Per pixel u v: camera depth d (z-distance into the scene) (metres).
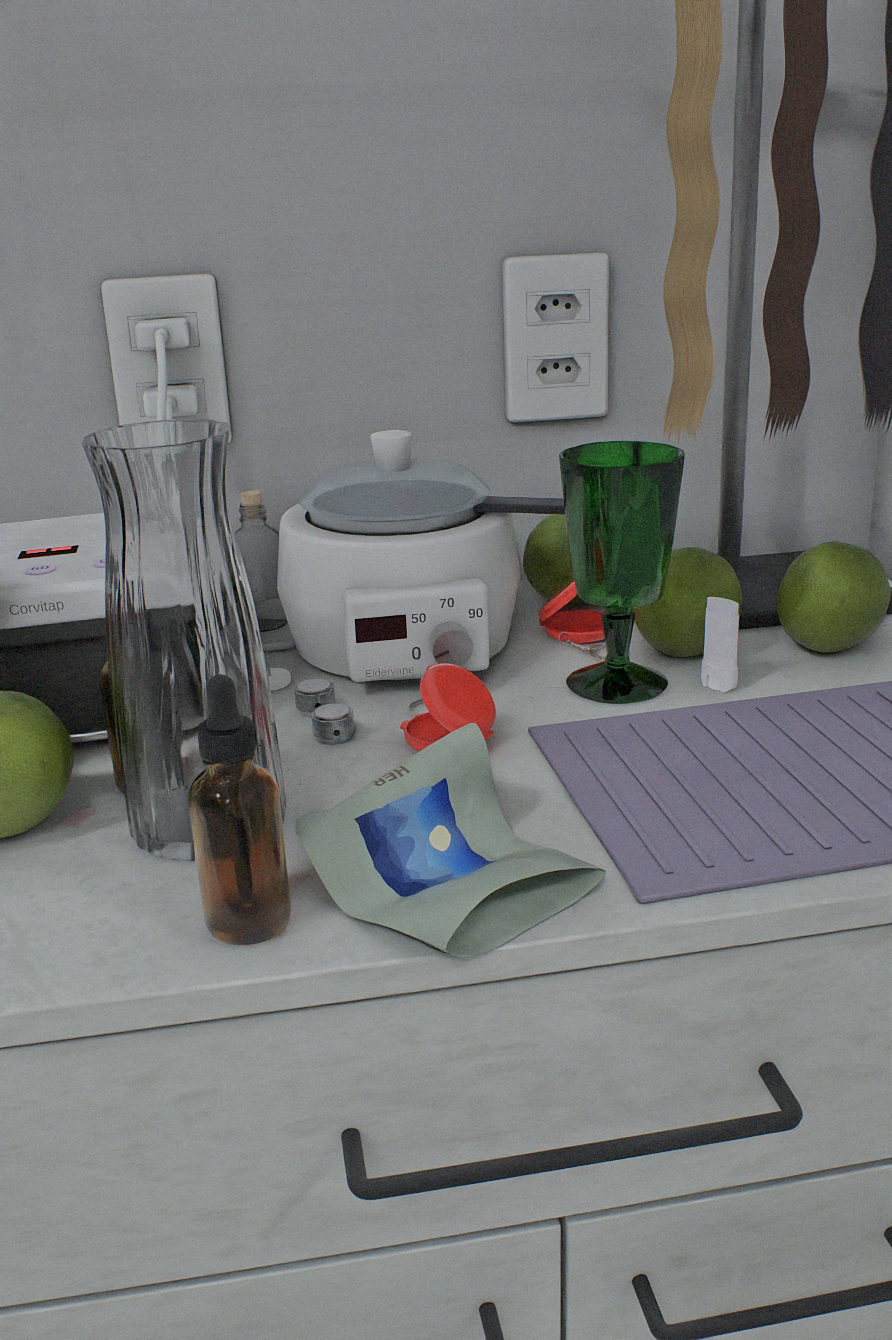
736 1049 0.564
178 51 0.800
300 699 0.741
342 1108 0.537
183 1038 0.509
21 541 0.779
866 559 0.775
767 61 0.867
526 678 0.789
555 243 0.889
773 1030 0.564
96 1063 0.506
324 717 0.702
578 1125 0.565
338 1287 0.577
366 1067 0.531
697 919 0.528
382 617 0.744
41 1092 0.507
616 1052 0.552
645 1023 0.549
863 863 0.558
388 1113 0.543
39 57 0.787
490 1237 0.583
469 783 0.588
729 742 0.680
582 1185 0.580
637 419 0.950
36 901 0.562
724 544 0.936
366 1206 0.561
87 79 0.797
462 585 0.750
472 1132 0.555
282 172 0.839
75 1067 0.505
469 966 0.516
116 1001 0.492
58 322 0.850
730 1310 0.632
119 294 0.842
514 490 0.954
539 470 0.951
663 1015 0.549
